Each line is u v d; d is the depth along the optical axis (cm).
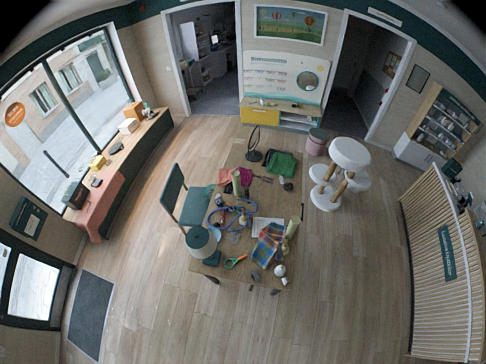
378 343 147.3
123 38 111.9
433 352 98.6
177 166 134.3
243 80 220.4
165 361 144.5
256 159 140.2
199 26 227.5
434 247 137.5
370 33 170.3
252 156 141.1
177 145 261.2
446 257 115.6
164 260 186.1
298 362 146.0
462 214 97.0
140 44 144.5
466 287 82.7
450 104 117.9
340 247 191.2
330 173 176.8
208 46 285.7
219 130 273.6
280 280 104.2
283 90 212.7
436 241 133.8
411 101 160.9
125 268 181.7
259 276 105.2
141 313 162.8
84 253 188.2
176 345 151.8
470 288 77.3
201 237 78.6
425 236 154.2
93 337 146.1
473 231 80.9
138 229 201.3
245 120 261.6
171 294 172.0
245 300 170.7
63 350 131.6
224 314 165.3
